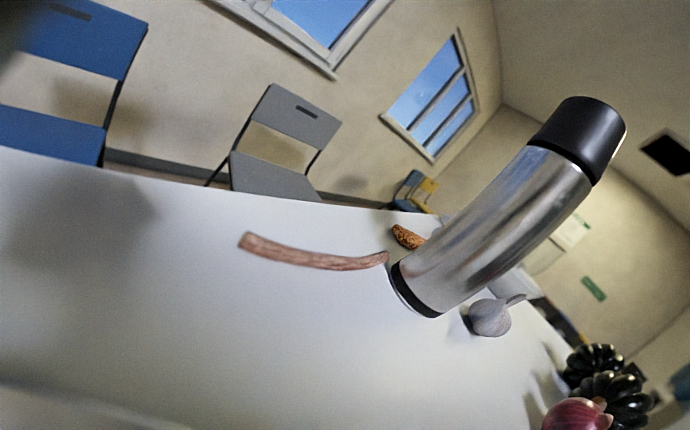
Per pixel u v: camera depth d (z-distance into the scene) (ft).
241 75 3.148
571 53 3.368
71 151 1.133
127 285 0.227
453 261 0.484
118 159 3.013
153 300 0.233
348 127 5.093
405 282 0.559
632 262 3.280
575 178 0.327
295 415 0.171
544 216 0.366
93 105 2.302
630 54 1.745
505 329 0.473
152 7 1.907
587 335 3.509
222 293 0.310
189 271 0.311
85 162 1.162
